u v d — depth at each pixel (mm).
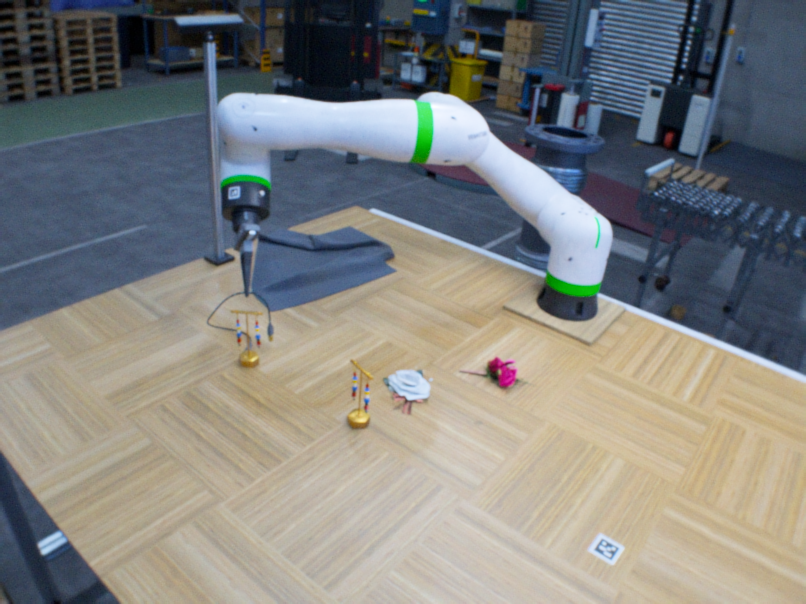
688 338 1434
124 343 1230
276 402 1110
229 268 1564
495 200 4823
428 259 1706
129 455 955
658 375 1283
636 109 8707
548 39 9202
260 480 938
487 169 1432
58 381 1100
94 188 4428
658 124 7098
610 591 799
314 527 867
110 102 7141
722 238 2784
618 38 8511
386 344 1310
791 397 1241
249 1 11462
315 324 1358
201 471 942
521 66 7935
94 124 6145
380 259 1647
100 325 1281
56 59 7873
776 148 7694
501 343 1349
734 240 2744
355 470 976
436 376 1221
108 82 7807
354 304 1450
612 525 907
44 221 3830
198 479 927
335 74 6408
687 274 3881
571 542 874
